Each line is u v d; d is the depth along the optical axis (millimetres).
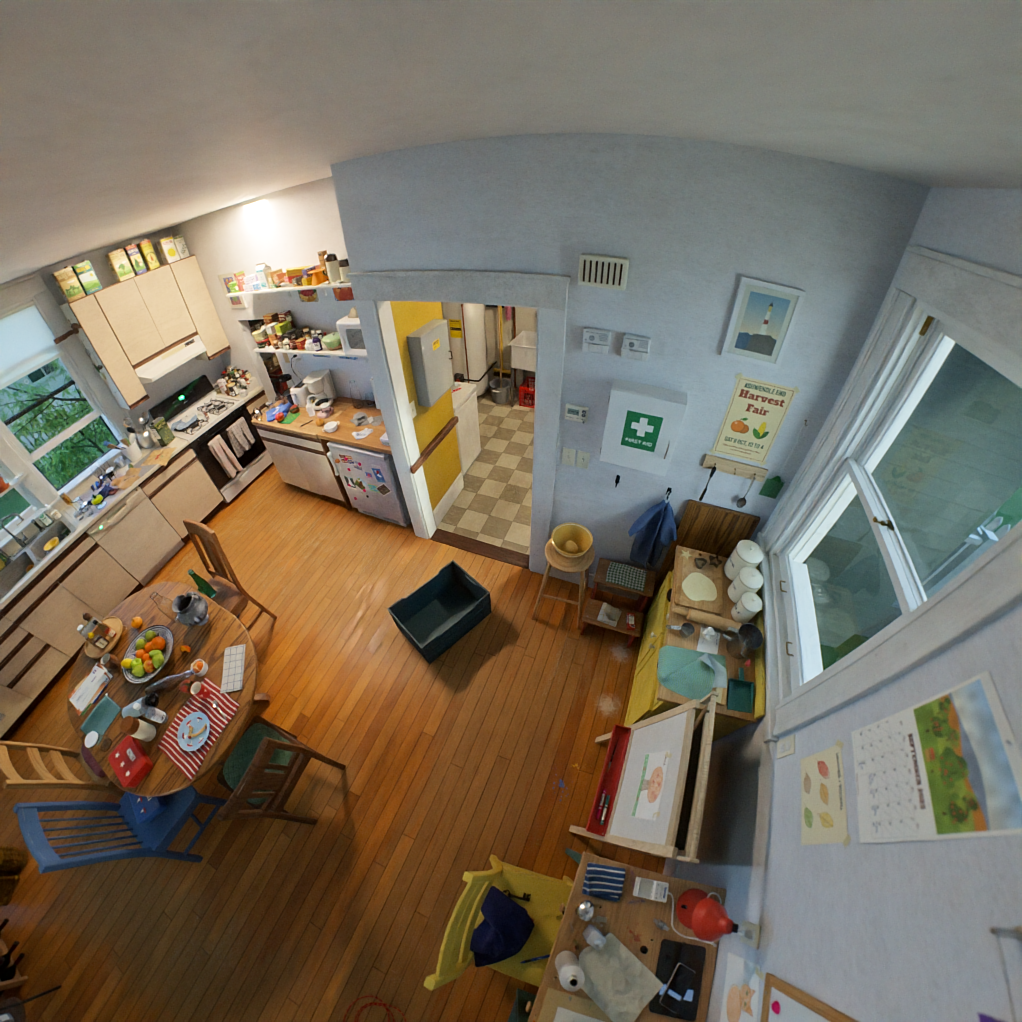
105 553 2442
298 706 2224
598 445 2007
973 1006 223
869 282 989
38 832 847
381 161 1337
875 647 792
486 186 1305
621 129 941
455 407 3267
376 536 3323
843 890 559
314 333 2888
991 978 226
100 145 374
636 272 1351
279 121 571
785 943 620
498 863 1398
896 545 918
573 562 2265
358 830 1701
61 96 214
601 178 1150
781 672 1295
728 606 1724
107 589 2486
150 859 1409
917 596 782
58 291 1963
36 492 2160
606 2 243
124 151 442
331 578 2998
